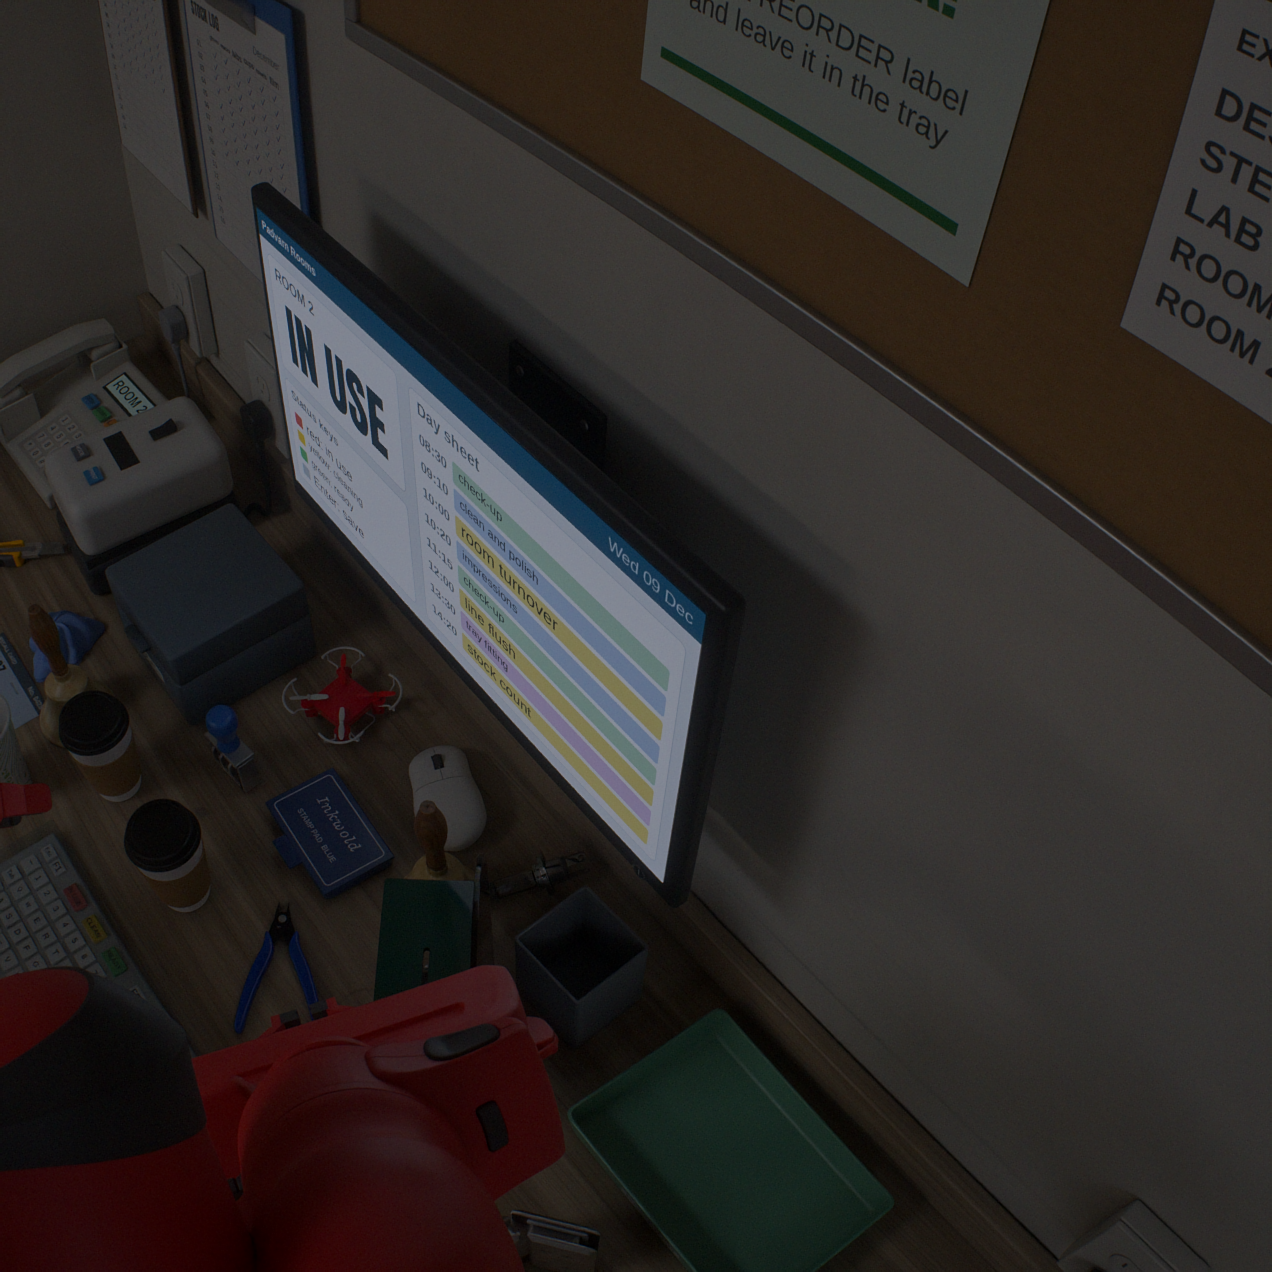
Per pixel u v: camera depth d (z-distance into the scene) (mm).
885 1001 862
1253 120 363
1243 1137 611
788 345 631
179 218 1316
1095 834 611
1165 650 522
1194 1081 626
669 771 737
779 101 532
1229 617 468
